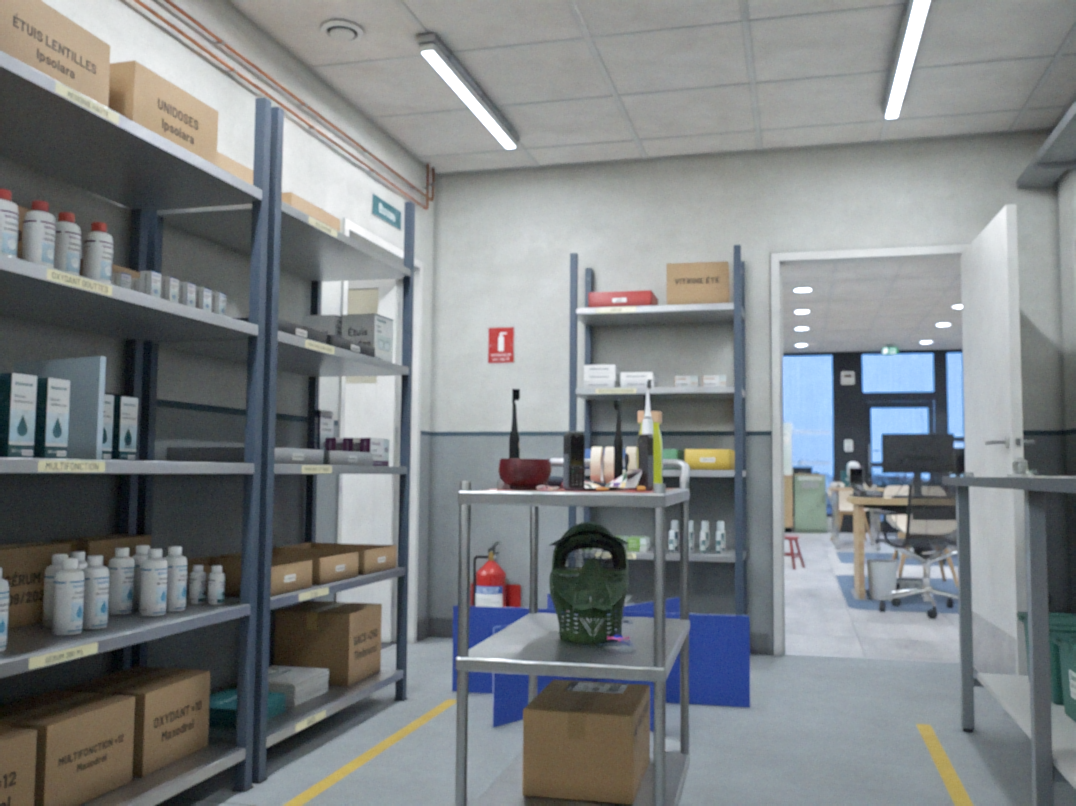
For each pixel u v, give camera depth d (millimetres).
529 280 5371
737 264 4678
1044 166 4371
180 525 3225
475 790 2771
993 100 4395
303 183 4056
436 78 4204
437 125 4774
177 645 3203
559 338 5304
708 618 3843
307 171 4090
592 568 2290
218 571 2764
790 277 9871
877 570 7114
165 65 3171
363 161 4623
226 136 3508
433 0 3509
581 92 4345
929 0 3344
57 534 2689
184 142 2630
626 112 4580
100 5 2876
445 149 5128
